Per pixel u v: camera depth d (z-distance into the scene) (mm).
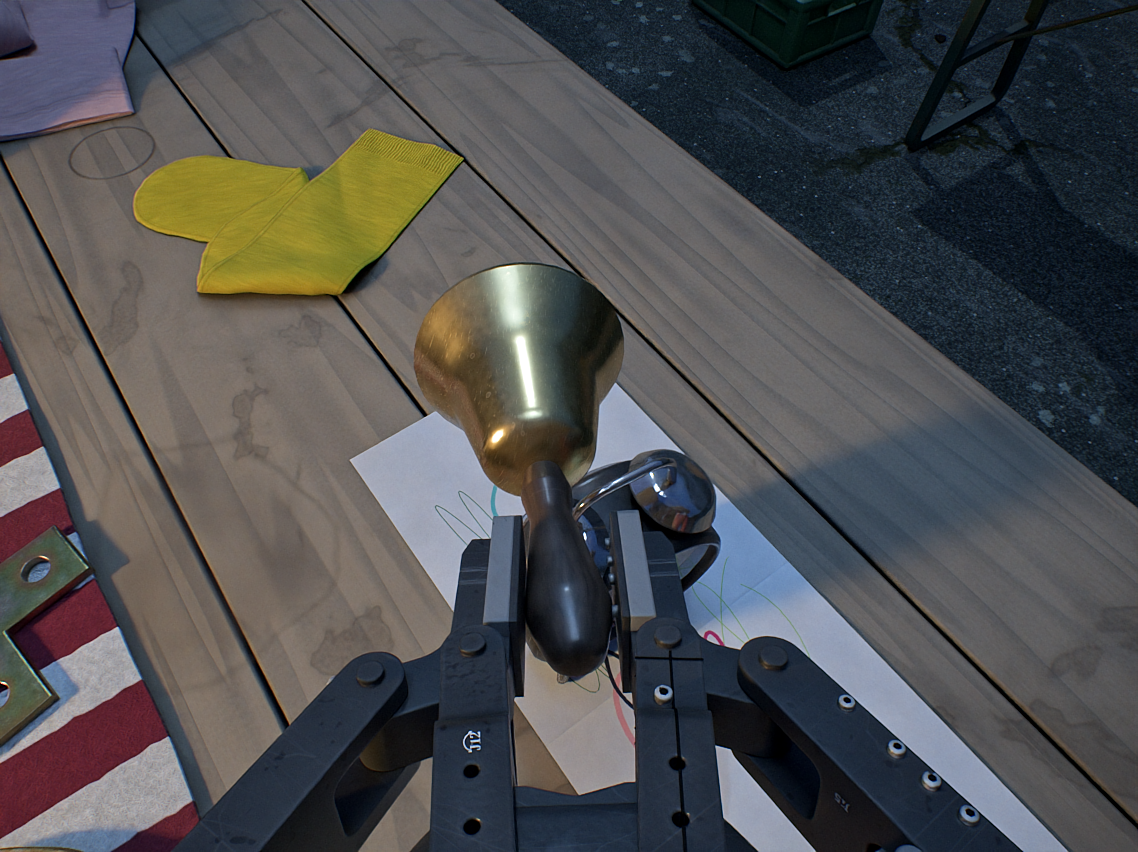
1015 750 378
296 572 431
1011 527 443
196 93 675
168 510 454
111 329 529
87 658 403
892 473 463
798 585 424
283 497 457
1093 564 430
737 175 1737
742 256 562
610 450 472
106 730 383
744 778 371
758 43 1974
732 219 583
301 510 452
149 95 673
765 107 1870
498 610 157
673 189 602
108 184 610
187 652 408
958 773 372
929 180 1722
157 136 642
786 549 437
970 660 406
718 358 511
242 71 692
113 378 525
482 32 722
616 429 480
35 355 517
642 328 526
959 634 409
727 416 487
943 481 460
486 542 182
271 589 426
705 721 125
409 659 405
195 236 574
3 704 390
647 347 517
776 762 146
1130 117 1838
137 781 370
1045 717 386
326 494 458
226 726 388
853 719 130
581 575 177
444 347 237
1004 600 419
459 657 146
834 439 476
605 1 2134
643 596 159
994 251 1601
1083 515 447
